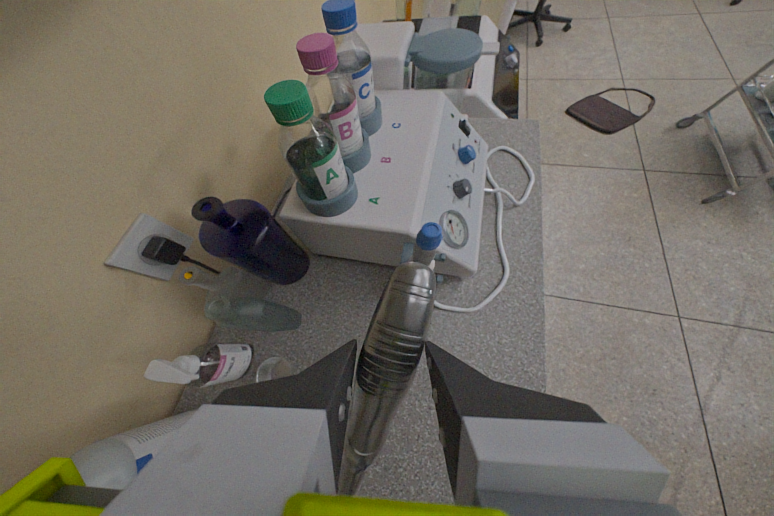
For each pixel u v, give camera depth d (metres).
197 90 0.351
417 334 0.103
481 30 0.710
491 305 0.405
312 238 0.391
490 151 0.532
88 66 0.241
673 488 0.883
